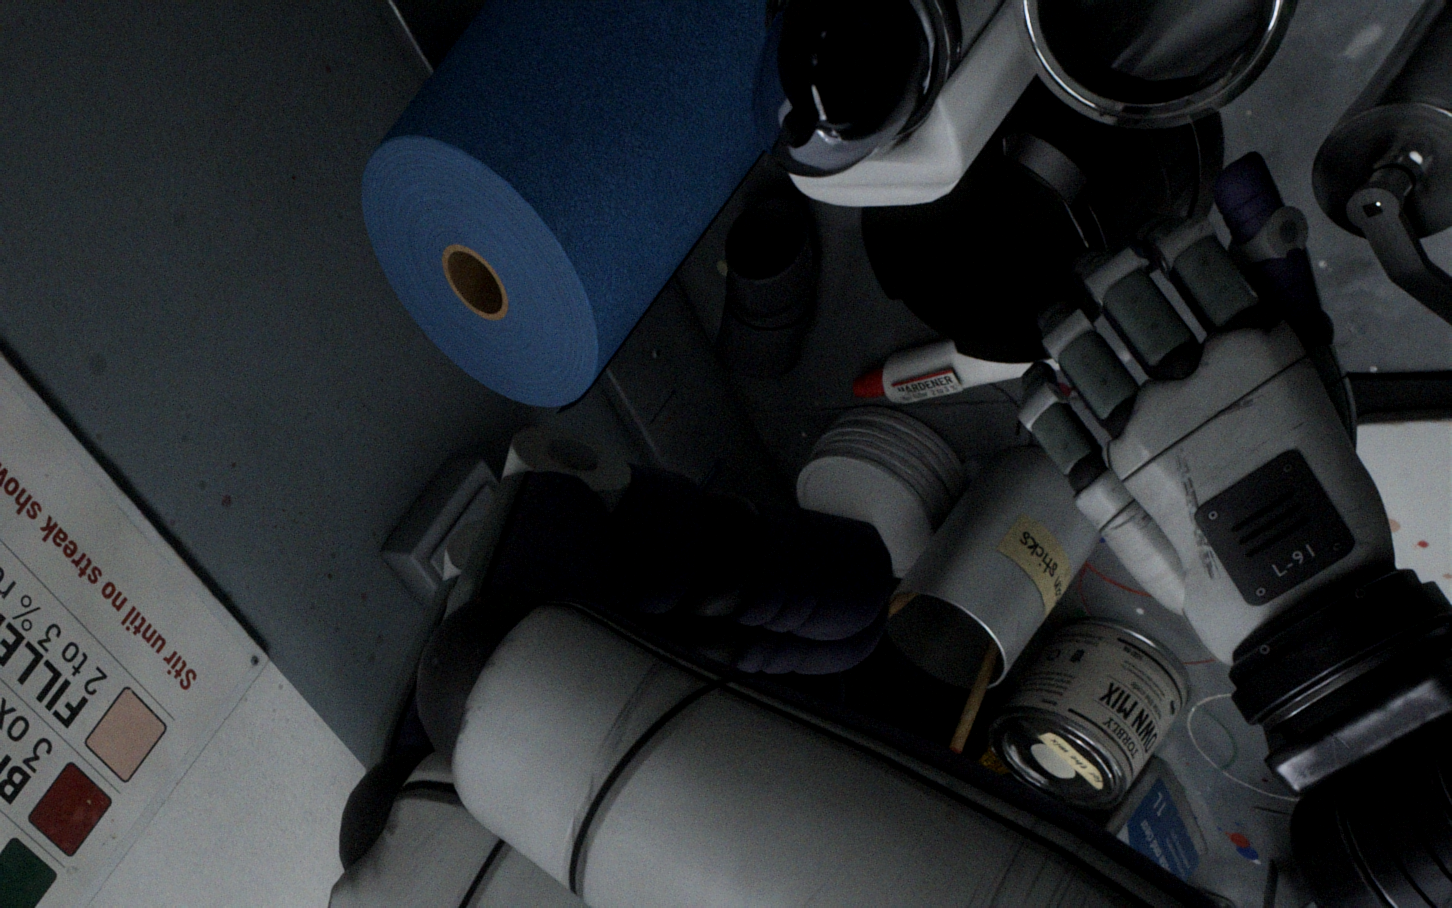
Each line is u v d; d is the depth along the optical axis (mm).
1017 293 617
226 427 809
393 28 768
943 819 84
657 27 596
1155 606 808
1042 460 768
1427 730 417
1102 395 461
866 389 806
